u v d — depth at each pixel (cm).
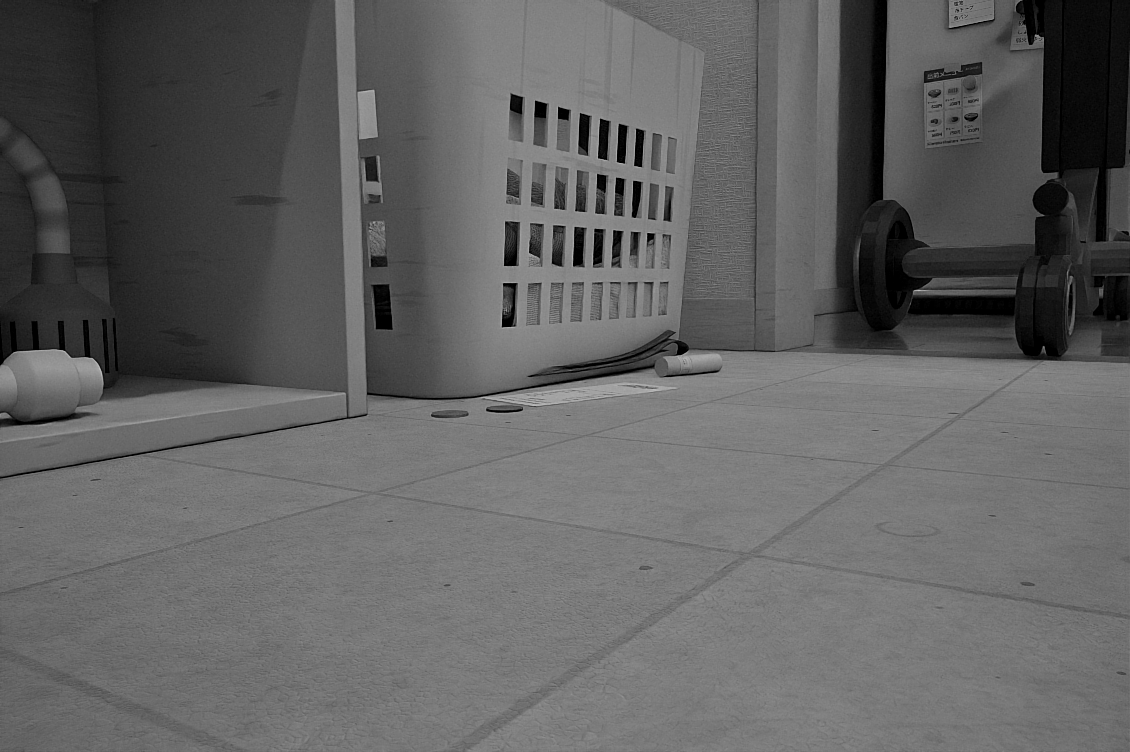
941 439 45.1
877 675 18.2
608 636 20.4
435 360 62.3
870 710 16.8
